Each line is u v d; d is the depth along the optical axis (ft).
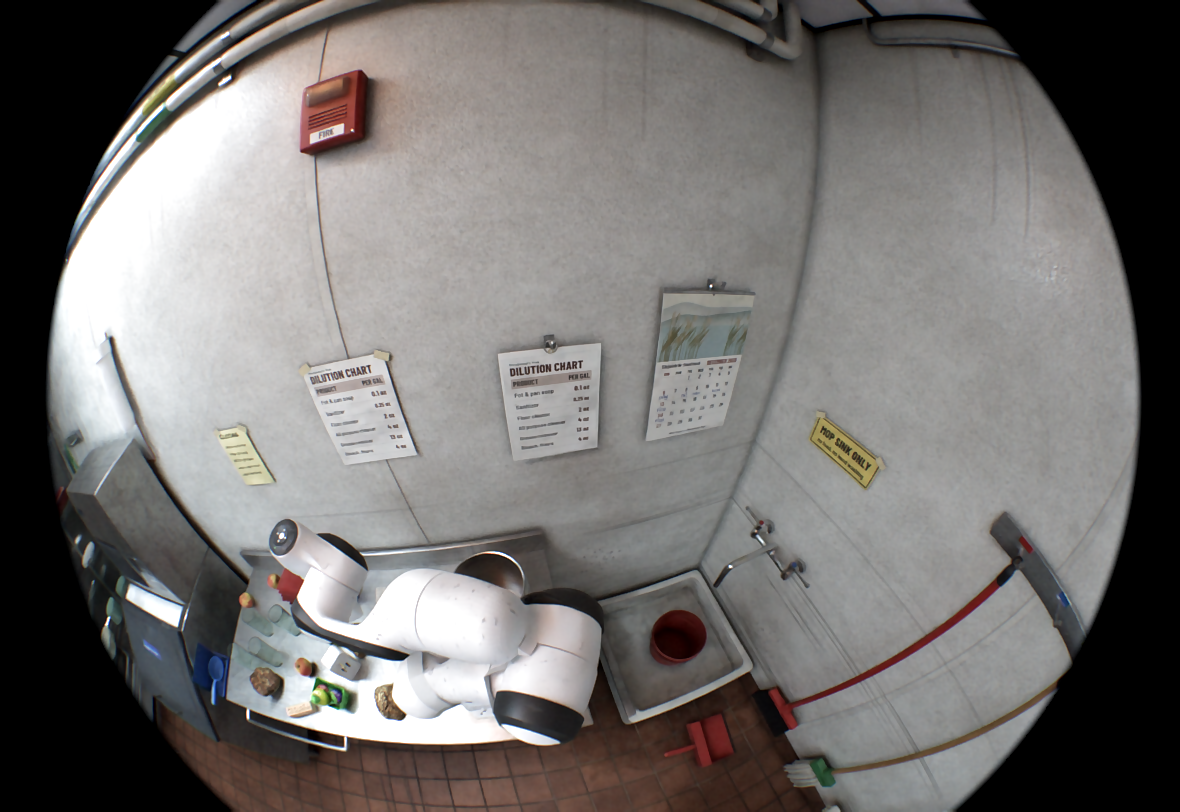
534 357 2.225
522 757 2.828
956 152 0.763
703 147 1.777
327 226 1.373
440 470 2.545
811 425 2.783
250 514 2.080
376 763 2.082
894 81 0.879
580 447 2.782
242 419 1.674
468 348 2.101
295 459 2.029
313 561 1.124
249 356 1.507
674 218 2.025
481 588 1.015
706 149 1.789
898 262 1.606
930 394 1.538
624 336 2.412
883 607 1.793
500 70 1.210
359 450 2.188
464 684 1.133
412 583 1.011
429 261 1.728
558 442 2.682
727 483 3.970
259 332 1.474
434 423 2.307
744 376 3.027
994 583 0.721
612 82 1.408
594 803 2.185
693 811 1.911
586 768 2.734
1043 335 0.560
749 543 3.850
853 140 1.552
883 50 0.754
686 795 2.198
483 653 0.841
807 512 2.867
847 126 1.533
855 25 0.780
